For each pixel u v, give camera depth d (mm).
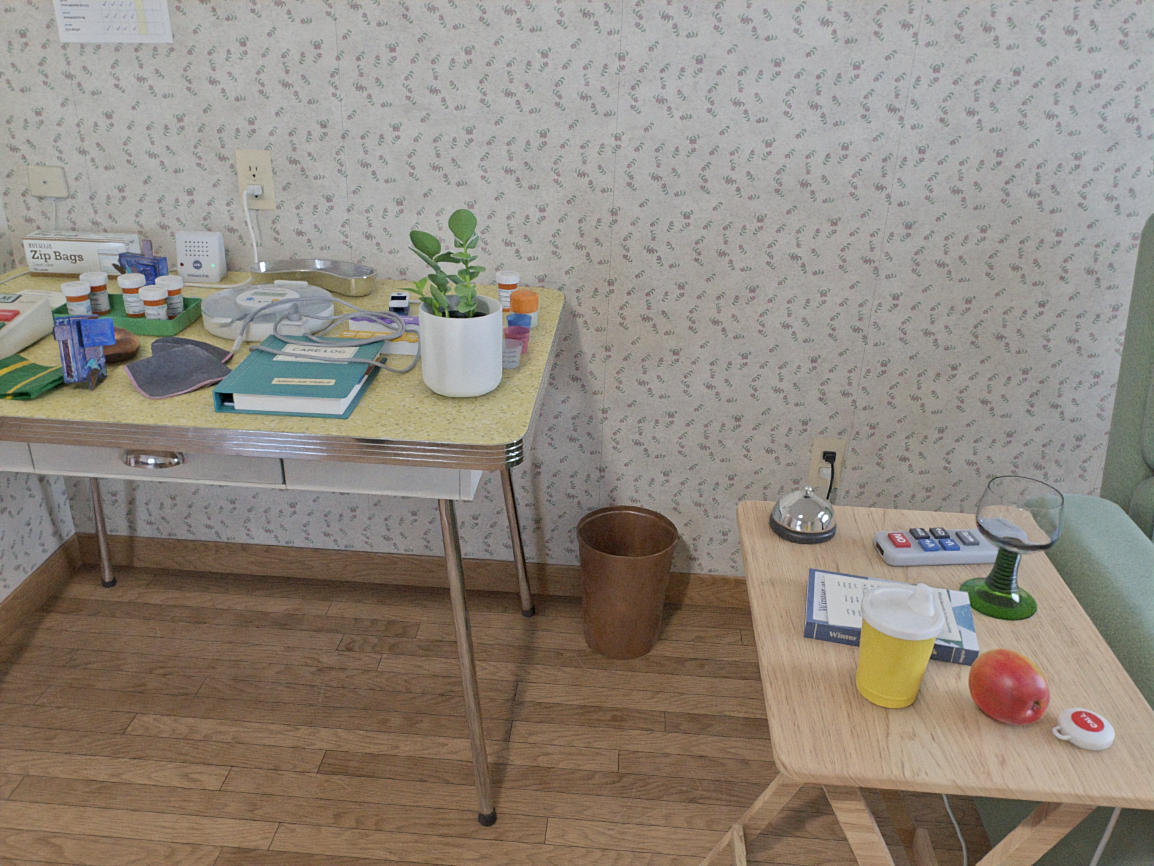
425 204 1877
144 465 1370
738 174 1810
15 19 1787
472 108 1794
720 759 1773
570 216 1866
